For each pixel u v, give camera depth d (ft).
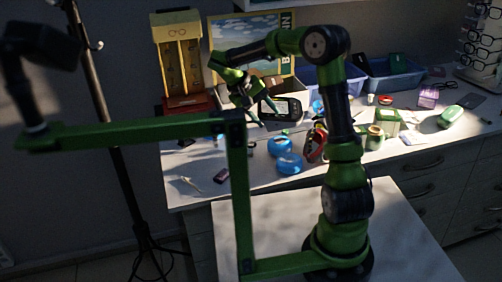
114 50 4.330
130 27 4.240
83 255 5.915
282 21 4.308
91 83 3.544
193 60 4.346
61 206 5.337
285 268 2.378
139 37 4.340
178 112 4.247
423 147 4.019
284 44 2.264
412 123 4.458
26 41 1.379
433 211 4.992
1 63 1.343
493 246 6.073
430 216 5.042
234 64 2.707
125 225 5.935
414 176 4.376
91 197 5.417
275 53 2.344
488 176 4.959
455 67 5.934
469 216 5.438
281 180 3.629
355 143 2.115
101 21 4.097
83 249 5.883
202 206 3.560
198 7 4.360
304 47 2.120
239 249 2.183
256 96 3.050
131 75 4.574
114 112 4.779
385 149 4.012
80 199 5.374
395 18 5.300
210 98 4.521
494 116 4.548
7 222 5.191
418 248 2.810
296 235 2.983
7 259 5.481
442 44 5.857
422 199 4.731
